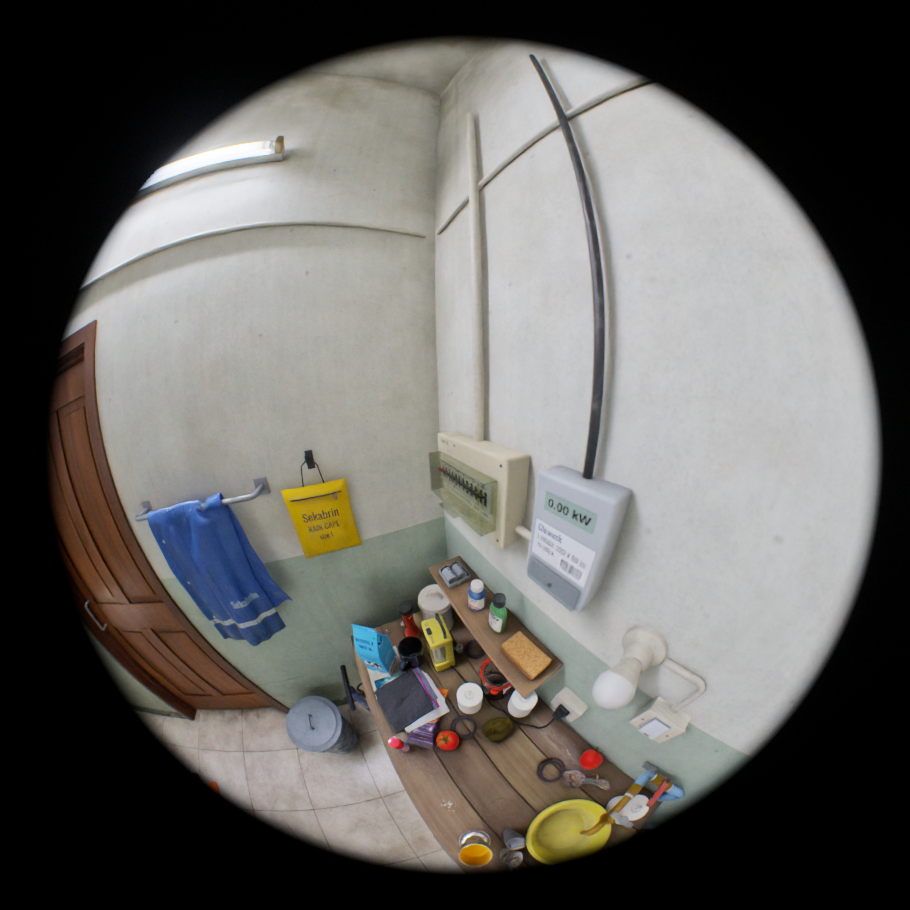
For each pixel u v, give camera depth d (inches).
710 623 5.84
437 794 7.52
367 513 27.27
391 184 16.69
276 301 15.98
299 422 20.69
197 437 14.55
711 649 5.35
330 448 23.14
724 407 5.70
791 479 3.34
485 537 24.07
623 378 9.50
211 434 15.48
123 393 7.43
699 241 4.17
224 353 14.49
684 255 5.05
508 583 21.48
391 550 30.39
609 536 9.45
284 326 17.28
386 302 22.09
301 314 17.84
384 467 27.13
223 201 7.35
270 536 20.99
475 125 9.91
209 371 13.99
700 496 7.00
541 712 16.51
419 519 31.67
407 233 20.06
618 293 8.41
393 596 32.50
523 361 15.15
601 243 8.03
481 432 19.98
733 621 4.78
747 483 5.10
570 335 11.51
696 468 7.10
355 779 15.03
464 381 22.44
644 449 9.22
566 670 14.95
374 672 21.71
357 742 23.46
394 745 10.72
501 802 6.48
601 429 11.14
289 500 20.07
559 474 12.20
